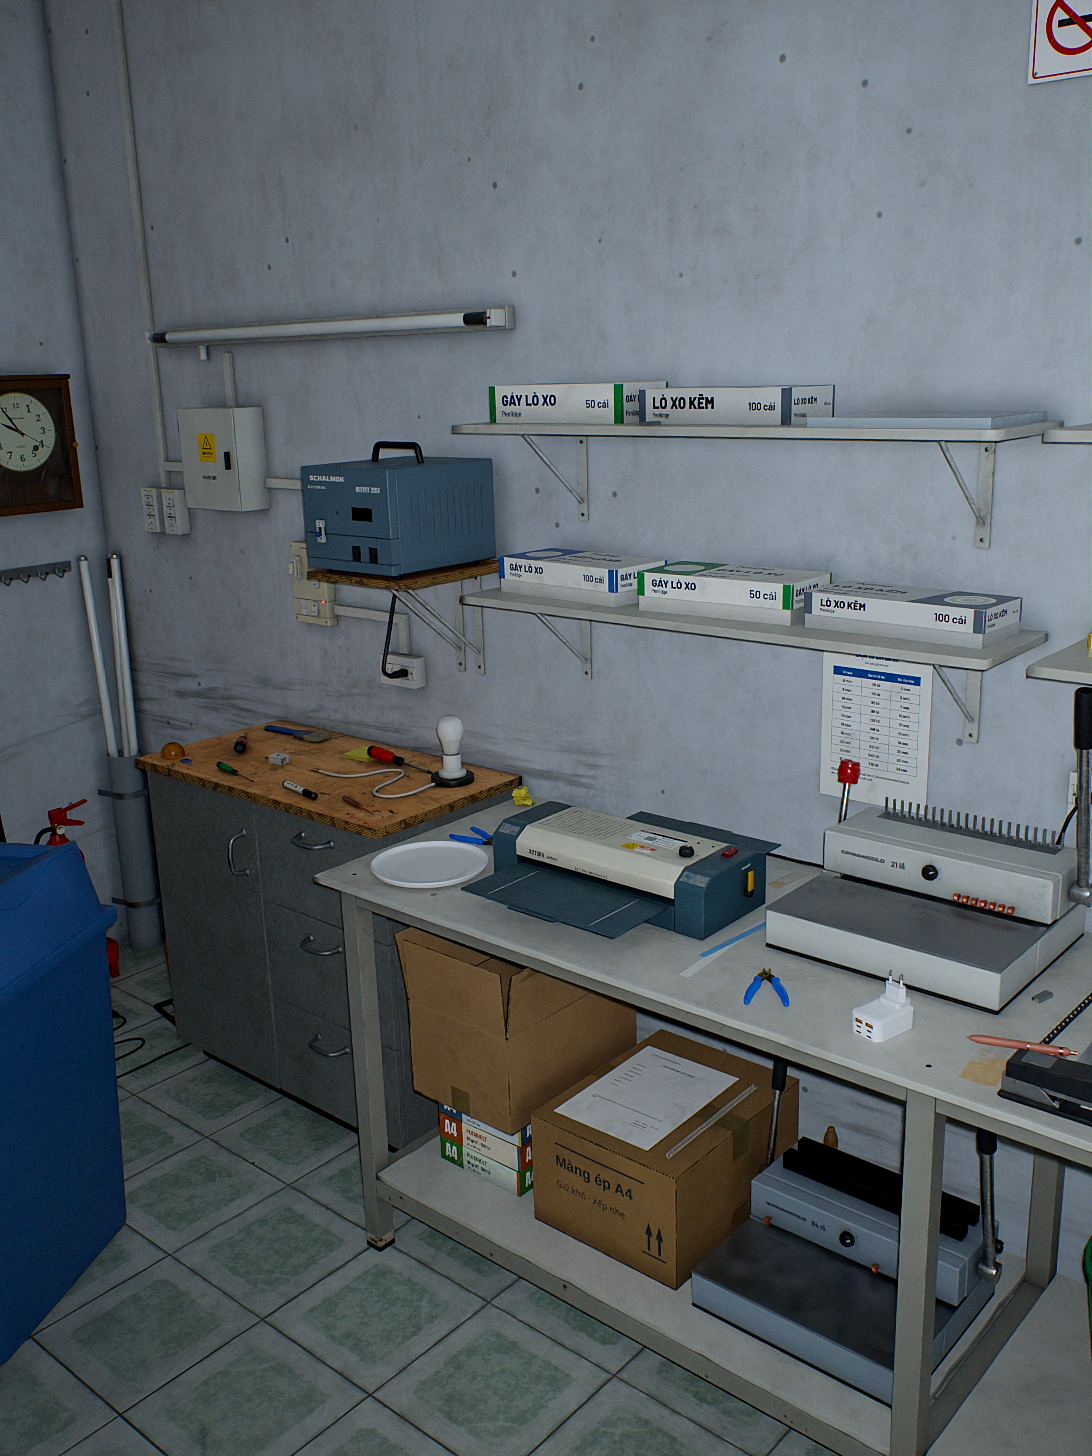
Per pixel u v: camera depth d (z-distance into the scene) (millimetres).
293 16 2924
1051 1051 1745
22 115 3524
